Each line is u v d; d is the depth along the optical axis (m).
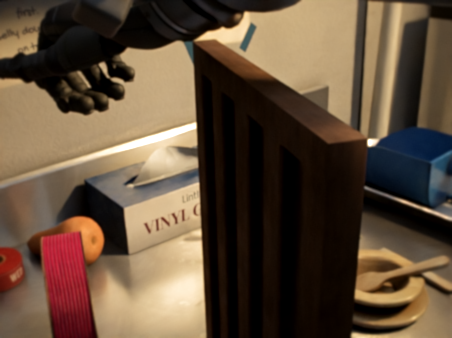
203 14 0.341
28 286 0.747
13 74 0.424
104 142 0.916
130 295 0.723
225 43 1.015
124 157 0.918
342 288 0.279
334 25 1.202
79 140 0.885
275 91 0.318
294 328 0.348
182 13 0.340
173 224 0.841
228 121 0.404
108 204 0.819
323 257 0.269
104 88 0.463
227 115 0.402
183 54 0.968
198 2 0.332
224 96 0.396
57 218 0.870
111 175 0.878
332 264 0.271
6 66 0.424
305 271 0.291
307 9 1.134
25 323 0.677
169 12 0.346
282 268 0.332
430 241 0.819
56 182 0.851
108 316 0.686
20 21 0.767
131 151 0.924
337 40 1.223
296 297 0.337
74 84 0.459
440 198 0.904
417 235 0.835
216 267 0.513
